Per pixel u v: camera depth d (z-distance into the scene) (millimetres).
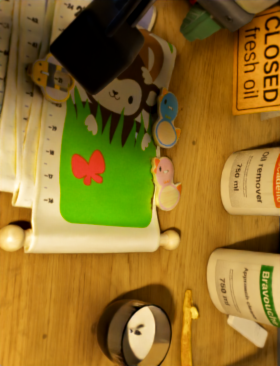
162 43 574
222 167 676
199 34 291
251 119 721
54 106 487
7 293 467
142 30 556
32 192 465
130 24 179
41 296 490
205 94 656
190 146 635
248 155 652
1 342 463
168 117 591
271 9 667
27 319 480
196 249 639
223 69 681
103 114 531
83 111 512
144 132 571
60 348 503
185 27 295
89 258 528
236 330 688
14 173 459
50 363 496
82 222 505
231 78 692
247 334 689
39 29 482
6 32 462
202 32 287
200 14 276
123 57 168
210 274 642
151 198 589
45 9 489
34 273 485
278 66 657
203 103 653
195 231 638
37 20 484
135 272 570
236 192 647
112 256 548
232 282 611
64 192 490
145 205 569
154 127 574
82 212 506
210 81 663
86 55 170
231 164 666
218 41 674
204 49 656
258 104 671
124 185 547
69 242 484
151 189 575
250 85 678
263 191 613
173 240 577
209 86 661
